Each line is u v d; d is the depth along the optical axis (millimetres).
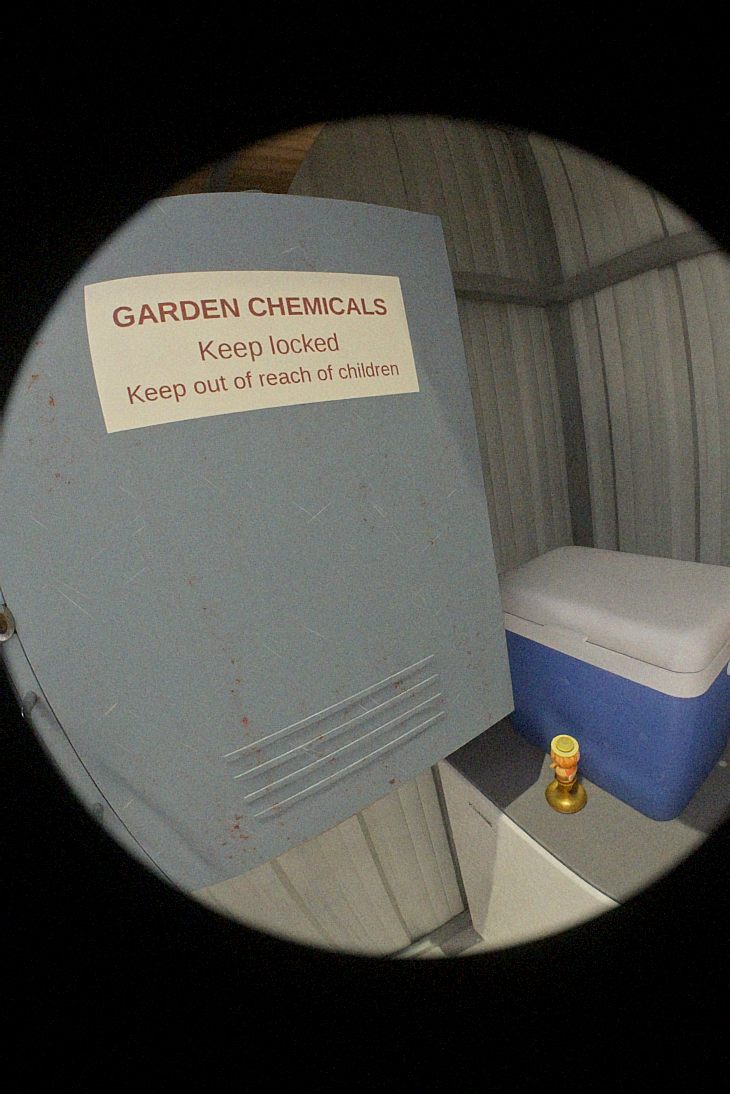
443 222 711
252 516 289
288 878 690
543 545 971
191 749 279
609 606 499
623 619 463
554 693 603
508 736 730
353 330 315
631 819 498
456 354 374
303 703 327
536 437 910
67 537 225
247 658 297
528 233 838
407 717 387
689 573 540
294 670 319
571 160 711
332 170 588
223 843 296
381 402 337
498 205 781
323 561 323
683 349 702
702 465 729
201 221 241
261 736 309
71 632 230
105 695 243
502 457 857
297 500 306
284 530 303
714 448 699
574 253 825
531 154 771
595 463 953
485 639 437
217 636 284
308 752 333
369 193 622
